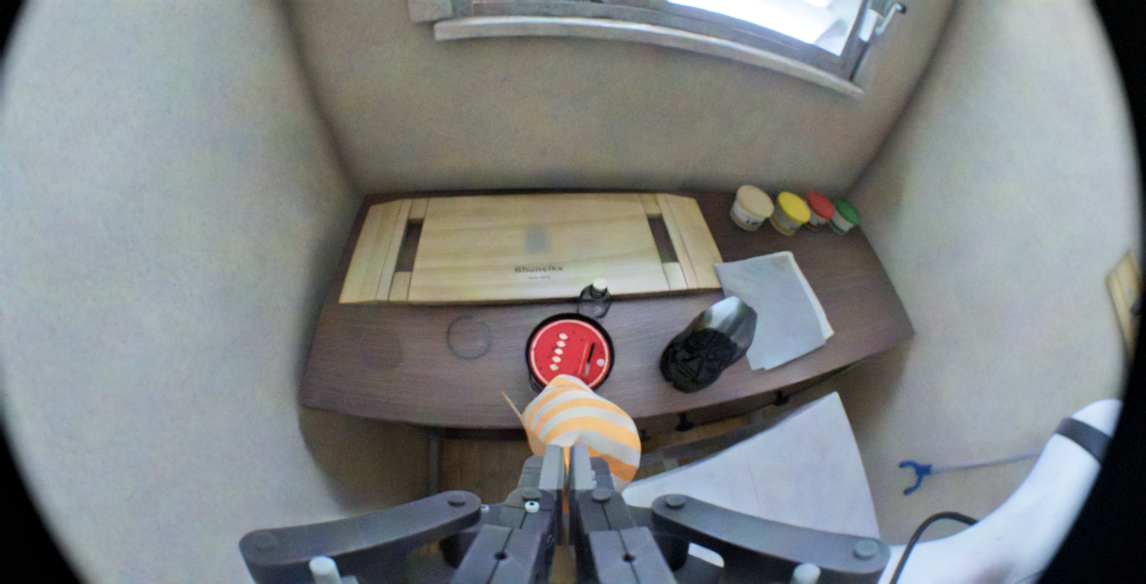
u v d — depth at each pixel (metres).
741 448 0.295
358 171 0.535
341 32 0.335
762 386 0.373
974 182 0.276
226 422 0.201
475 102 0.460
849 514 0.213
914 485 0.284
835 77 0.400
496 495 0.858
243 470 0.199
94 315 0.067
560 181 0.601
